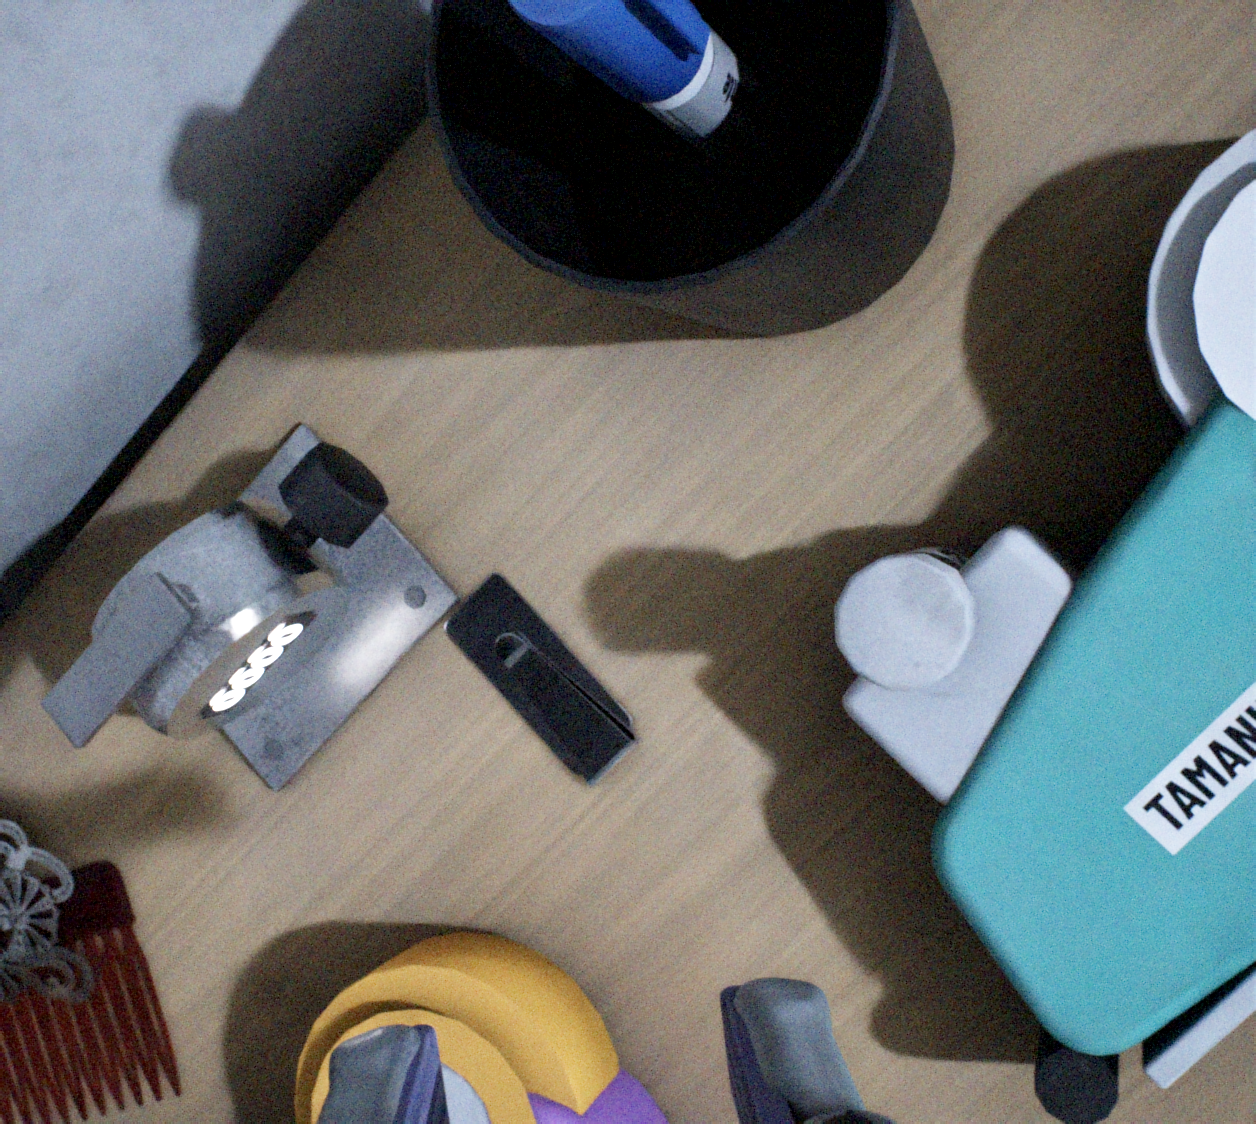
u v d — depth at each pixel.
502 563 0.362
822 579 0.337
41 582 0.407
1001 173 0.320
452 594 0.363
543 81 0.297
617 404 0.351
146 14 0.293
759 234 0.334
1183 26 0.307
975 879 0.291
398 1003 0.340
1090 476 0.317
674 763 0.350
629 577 0.352
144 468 0.394
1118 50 0.311
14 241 0.317
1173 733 0.278
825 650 0.337
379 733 0.375
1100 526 0.317
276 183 0.371
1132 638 0.280
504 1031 0.332
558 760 0.359
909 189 0.278
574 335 0.353
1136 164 0.311
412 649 0.368
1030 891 0.288
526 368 0.358
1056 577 0.287
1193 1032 0.283
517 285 0.358
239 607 0.324
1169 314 0.280
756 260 0.239
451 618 0.366
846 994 0.339
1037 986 0.288
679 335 0.345
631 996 0.356
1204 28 0.306
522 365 0.358
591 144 0.324
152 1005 0.401
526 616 0.359
